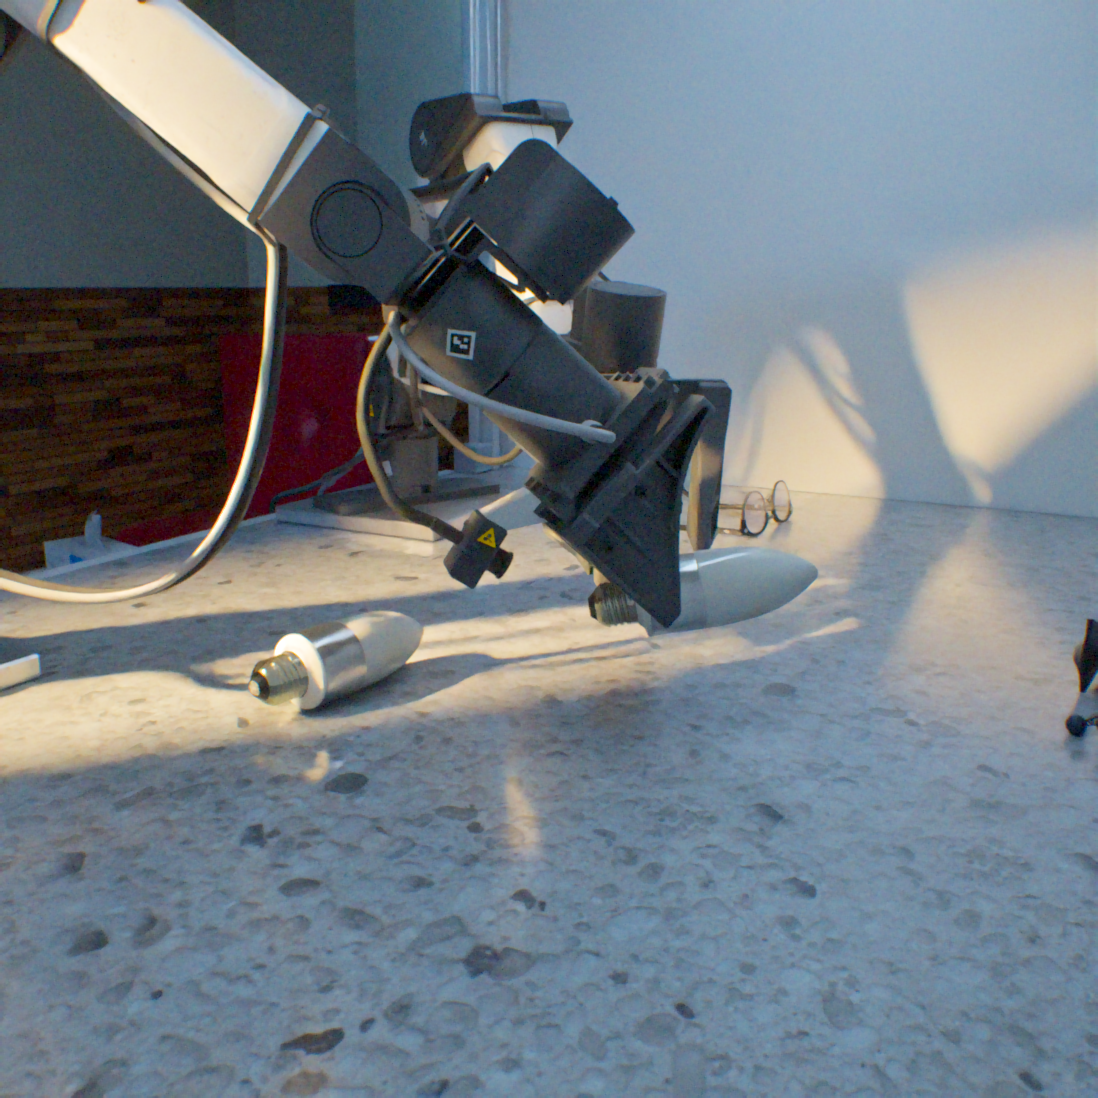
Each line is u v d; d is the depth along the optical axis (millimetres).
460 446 984
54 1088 303
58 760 525
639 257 1285
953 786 495
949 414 1147
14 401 2260
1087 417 1080
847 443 1209
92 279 2397
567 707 594
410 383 984
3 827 457
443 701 603
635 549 551
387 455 1087
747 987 351
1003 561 917
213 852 438
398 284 501
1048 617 755
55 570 908
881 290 1155
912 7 1079
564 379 531
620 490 525
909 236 1129
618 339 736
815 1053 319
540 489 551
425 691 619
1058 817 463
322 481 1104
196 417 2705
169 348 2600
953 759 524
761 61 1166
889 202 1132
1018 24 1035
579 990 350
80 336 2380
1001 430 1124
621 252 1295
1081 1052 316
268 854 436
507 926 386
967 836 448
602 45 1251
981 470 1143
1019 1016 333
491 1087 306
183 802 481
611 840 448
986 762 520
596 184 1293
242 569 898
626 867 426
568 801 483
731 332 1249
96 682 633
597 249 513
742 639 711
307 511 1066
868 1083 306
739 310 1238
